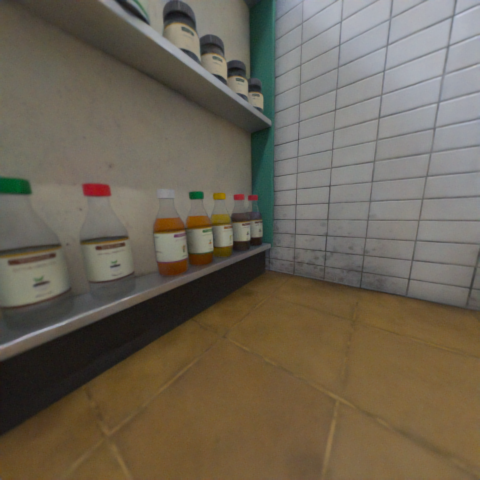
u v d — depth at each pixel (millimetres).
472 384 245
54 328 218
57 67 253
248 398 239
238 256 507
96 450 192
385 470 170
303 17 508
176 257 356
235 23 521
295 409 224
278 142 612
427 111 400
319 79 511
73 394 253
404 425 203
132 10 251
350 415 215
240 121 544
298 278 628
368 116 461
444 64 375
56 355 239
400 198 451
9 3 217
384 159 457
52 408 235
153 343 345
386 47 421
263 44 556
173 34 323
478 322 368
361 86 459
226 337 354
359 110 470
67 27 252
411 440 190
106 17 241
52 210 262
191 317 420
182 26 321
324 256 586
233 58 528
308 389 247
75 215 283
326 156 533
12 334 204
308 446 189
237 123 556
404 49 404
